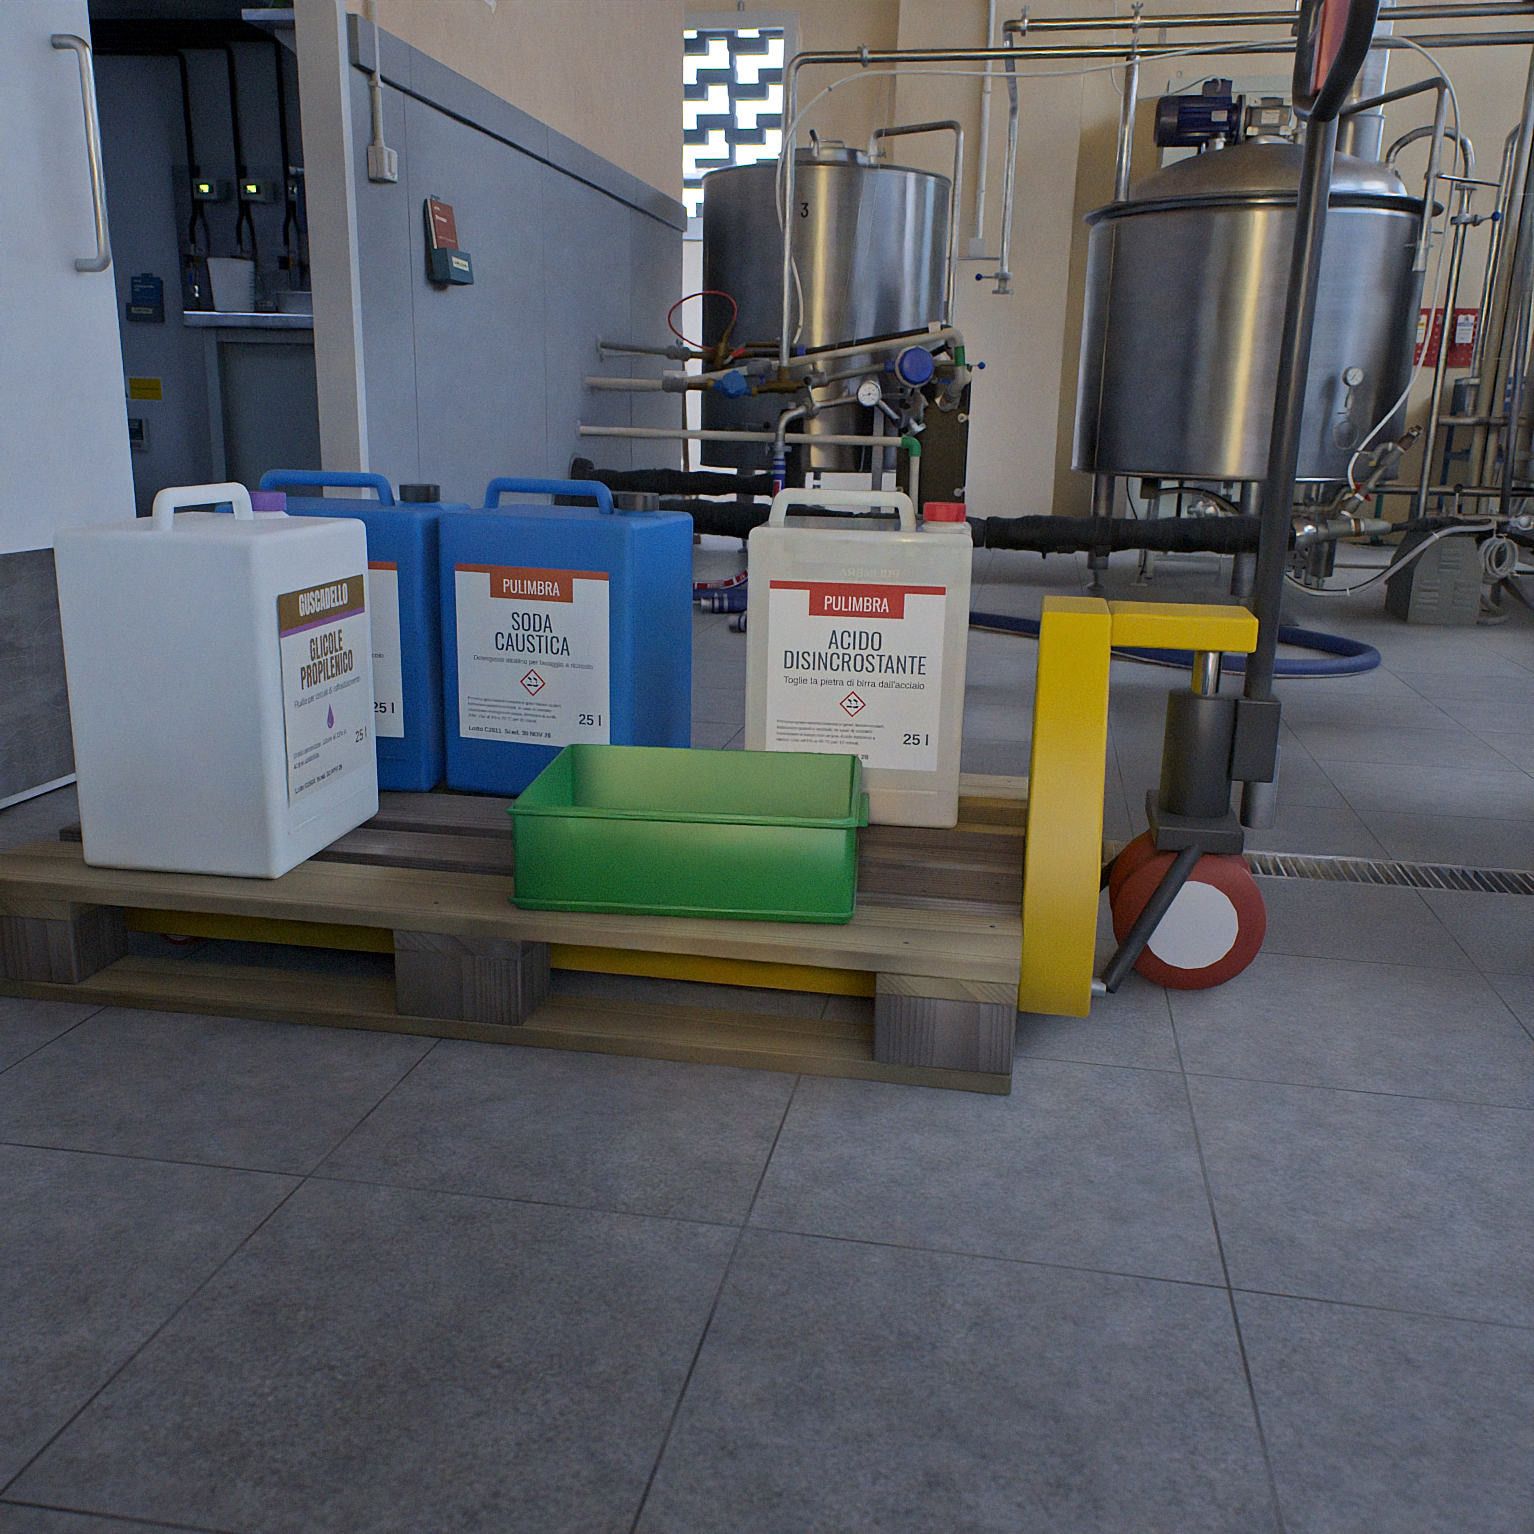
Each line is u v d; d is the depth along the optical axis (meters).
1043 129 8.055
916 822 1.936
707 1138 1.403
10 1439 0.991
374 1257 1.199
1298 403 1.659
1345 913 2.091
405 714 2.022
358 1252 1.206
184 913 1.779
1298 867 2.346
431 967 1.589
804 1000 1.734
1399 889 2.205
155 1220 1.248
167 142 7.089
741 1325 1.121
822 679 1.902
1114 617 1.705
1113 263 5.143
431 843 1.824
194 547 1.587
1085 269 8.330
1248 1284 1.193
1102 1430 1.019
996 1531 0.926
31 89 2.371
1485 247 7.956
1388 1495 0.969
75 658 1.636
